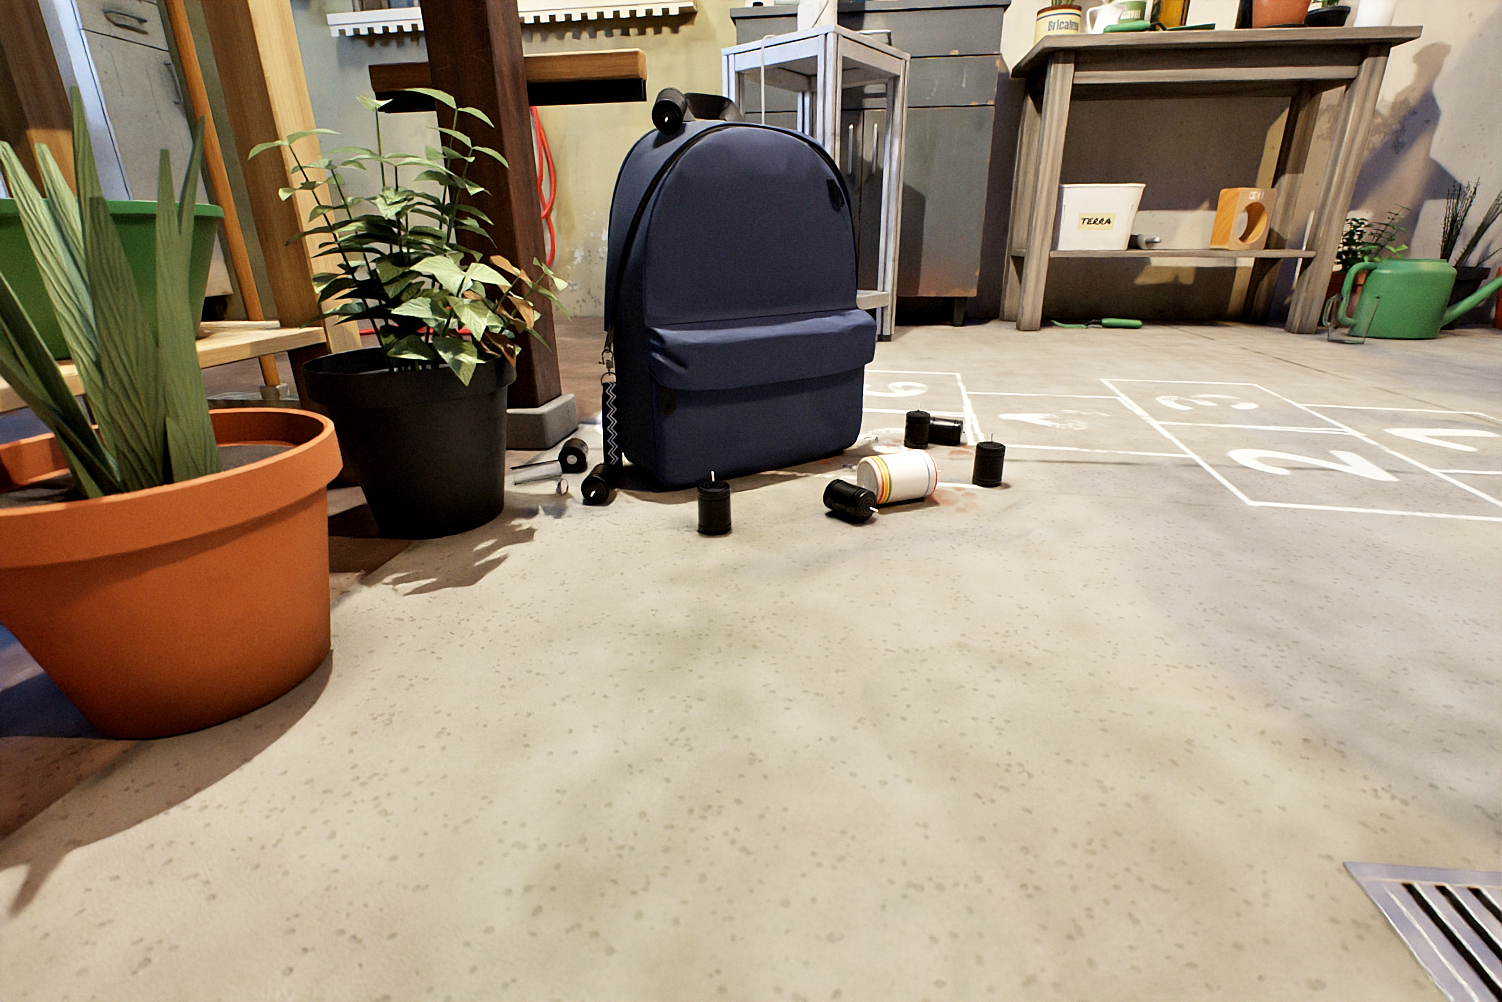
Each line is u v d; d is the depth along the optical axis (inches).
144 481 16.21
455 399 25.31
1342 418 43.89
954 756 15.85
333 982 11.08
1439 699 17.40
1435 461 35.51
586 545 26.99
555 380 40.89
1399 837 13.43
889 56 64.65
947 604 22.37
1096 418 44.44
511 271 25.55
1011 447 38.62
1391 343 73.39
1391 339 76.14
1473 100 81.35
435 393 24.77
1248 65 72.00
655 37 90.30
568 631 21.11
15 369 14.24
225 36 26.78
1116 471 34.56
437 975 11.19
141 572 14.48
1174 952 11.38
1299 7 69.86
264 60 27.01
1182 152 87.49
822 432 35.79
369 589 23.77
